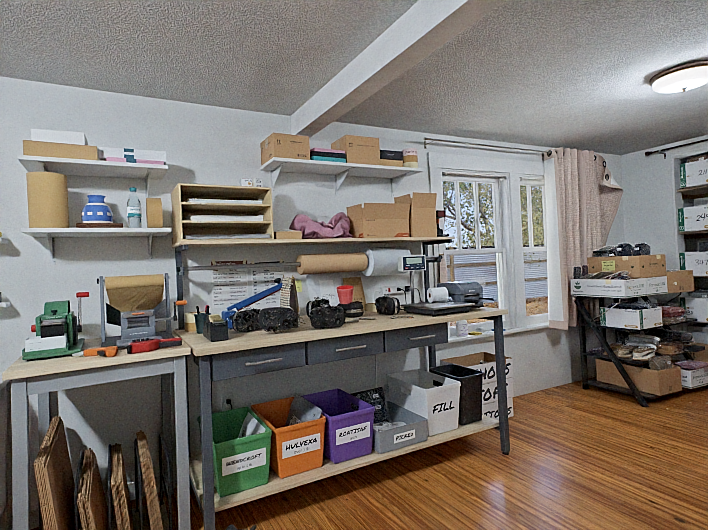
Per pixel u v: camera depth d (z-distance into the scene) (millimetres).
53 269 2277
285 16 1761
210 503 1887
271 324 2120
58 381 1693
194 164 2614
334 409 2736
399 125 3218
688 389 3858
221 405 2647
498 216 3926
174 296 2540
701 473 2437
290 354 2076
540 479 2412
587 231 4111
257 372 2000
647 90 2800
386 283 3228
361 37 1947
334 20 1804
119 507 1797
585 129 3591
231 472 2031
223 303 2667
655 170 4365
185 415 1894
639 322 3520
